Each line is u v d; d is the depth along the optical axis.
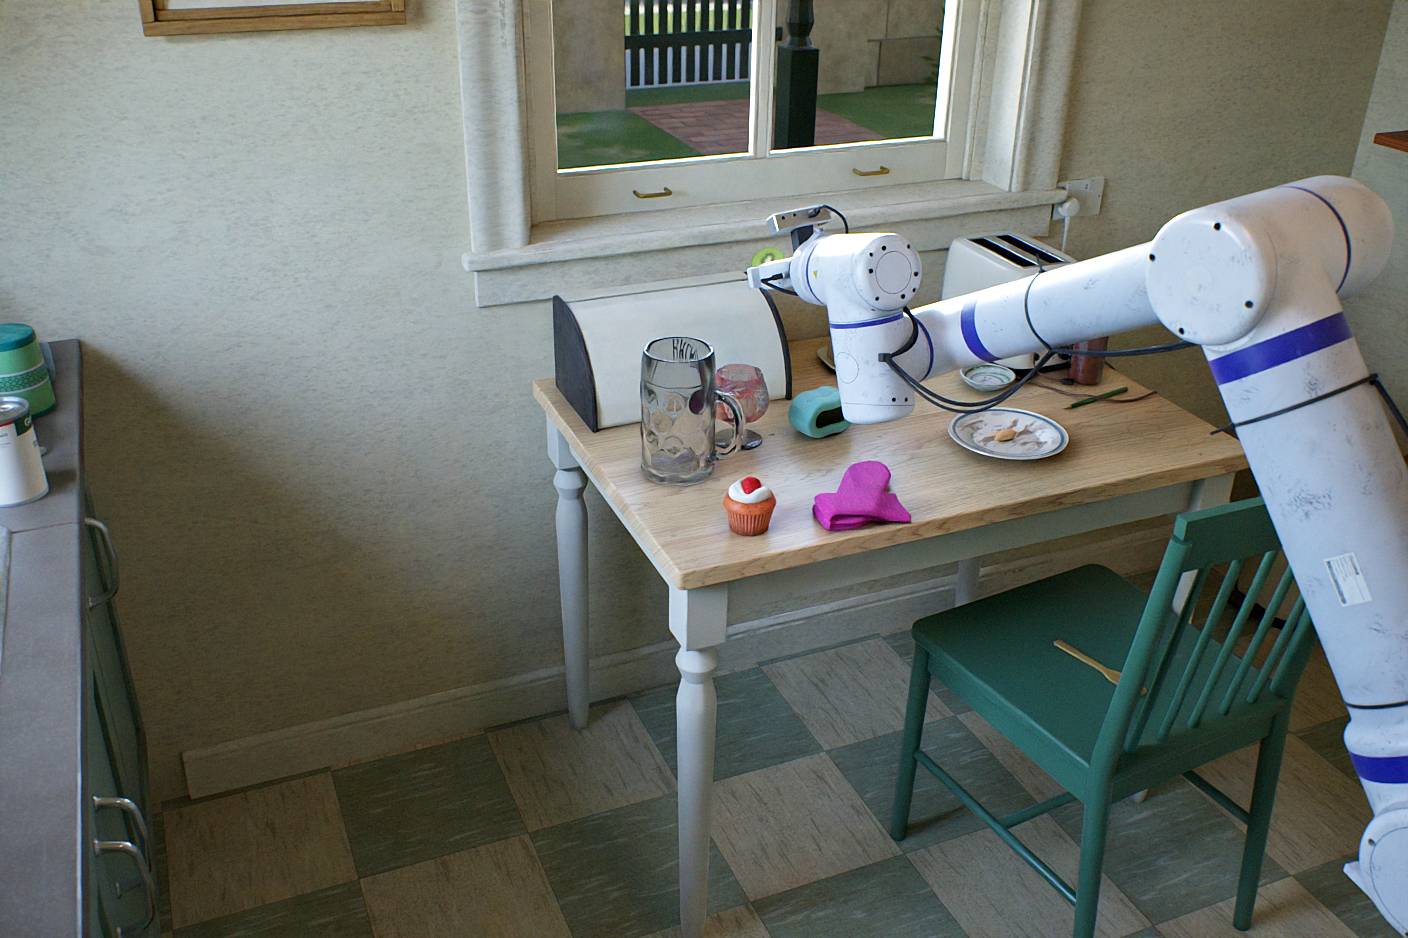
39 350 1.730
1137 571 3.167
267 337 2.108
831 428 2.100
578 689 2.547
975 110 2.553
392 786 2.446
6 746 1.146
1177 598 2.217
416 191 2.100
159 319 2.029
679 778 1.965
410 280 2.160
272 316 2.096
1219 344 1.266
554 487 2.441
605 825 2.362
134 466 2.113
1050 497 1.948
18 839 1.045
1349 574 1.232
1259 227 1.220
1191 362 2.958
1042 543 3.022
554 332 2.219
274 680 2.384
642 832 2.348
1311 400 1.228
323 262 2.091
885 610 2.897
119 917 1.474
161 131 1.915
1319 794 2.465
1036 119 2.497
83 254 1.946
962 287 2.408
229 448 2.162
